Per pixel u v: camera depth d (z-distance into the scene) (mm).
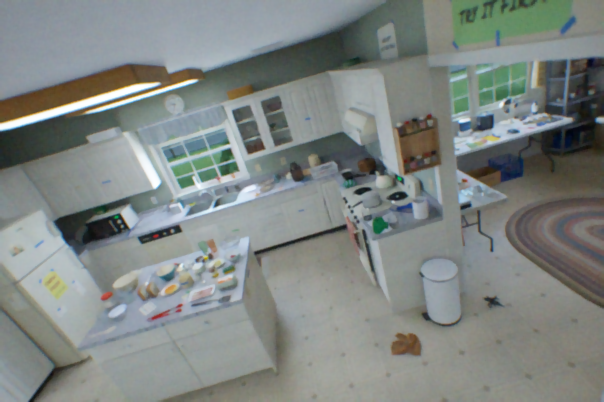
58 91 1731
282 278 3995
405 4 2159
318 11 1912
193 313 2347
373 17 2806
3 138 4157
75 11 774
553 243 3228
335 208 4472
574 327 2395
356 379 2499
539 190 4173
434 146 2333
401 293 2895
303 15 1891
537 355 2283
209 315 2396
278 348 2998
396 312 2986
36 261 3323
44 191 4182
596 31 1007
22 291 3123
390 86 2125
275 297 3695
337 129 4290
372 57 3164
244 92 4023
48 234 3566
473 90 4614
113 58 1462
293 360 2828
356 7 2263
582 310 2500
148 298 2699
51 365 3476
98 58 1368
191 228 4343
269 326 2998
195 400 2733
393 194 3180
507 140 4151
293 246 4631
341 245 4304
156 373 2579
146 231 4242
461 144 4372
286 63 4169
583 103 4823
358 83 2765
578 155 4726
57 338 3403
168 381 2632
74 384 3320
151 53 1623
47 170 4083
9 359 3098
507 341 2436
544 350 2301
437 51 1942
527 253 3202
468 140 4474
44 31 852
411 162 2365
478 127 4690
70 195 4242
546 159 4887
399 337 2668
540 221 3593
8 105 1733
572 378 2096
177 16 1078
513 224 3678
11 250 3104
